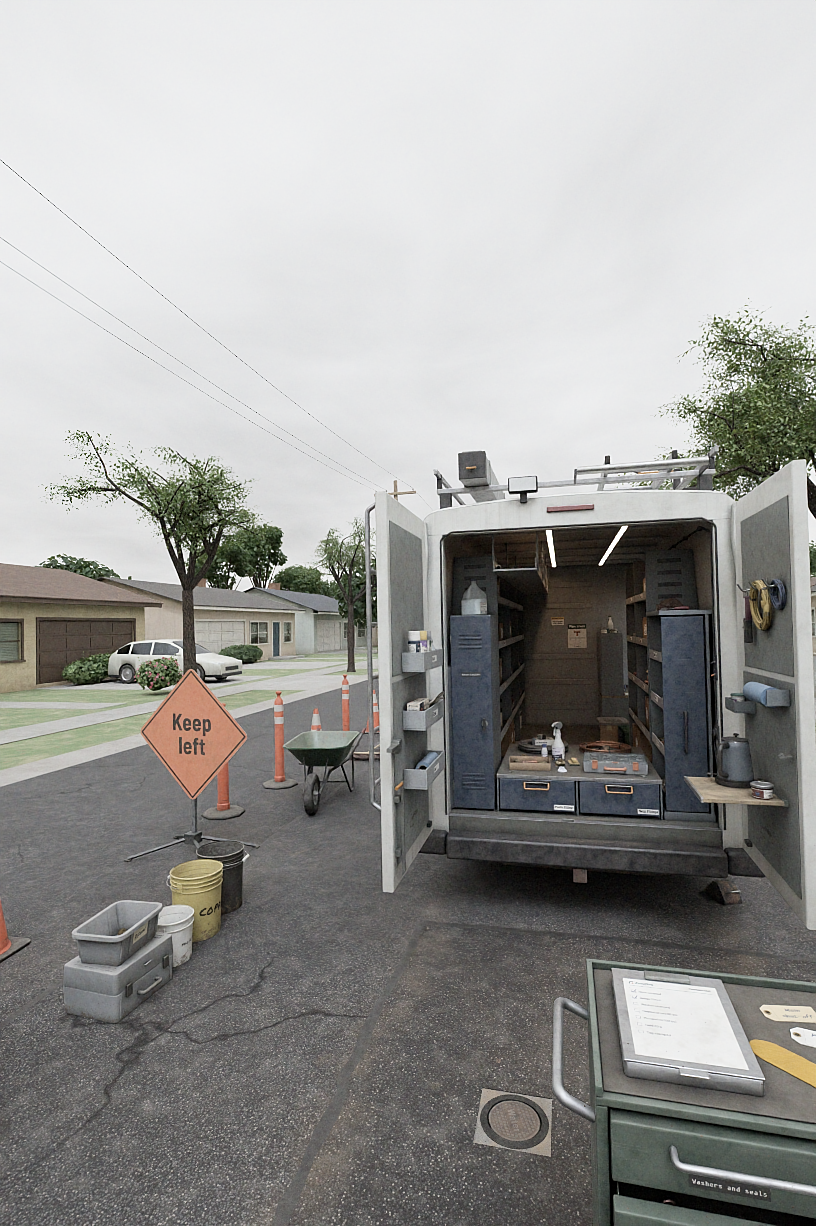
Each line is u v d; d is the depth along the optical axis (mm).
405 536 3327
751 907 3793
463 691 4060
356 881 4301
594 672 7239
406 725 3170
